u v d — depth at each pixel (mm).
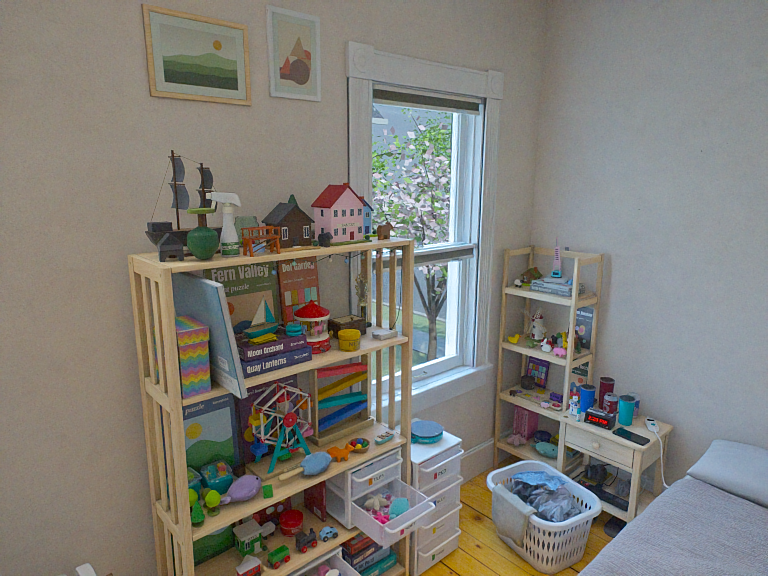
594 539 2660
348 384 2196
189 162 1765
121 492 1796
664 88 2543
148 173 1685
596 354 2988
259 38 1857
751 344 2422
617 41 2674
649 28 2557
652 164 2628
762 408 2426
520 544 2414
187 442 1813
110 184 1618
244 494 1742
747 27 2276
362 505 2164
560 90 2932
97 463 1728
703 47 2403
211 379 1663
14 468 1575
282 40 1905
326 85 2069
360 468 2243
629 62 2645
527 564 2487
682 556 1829
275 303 1947
